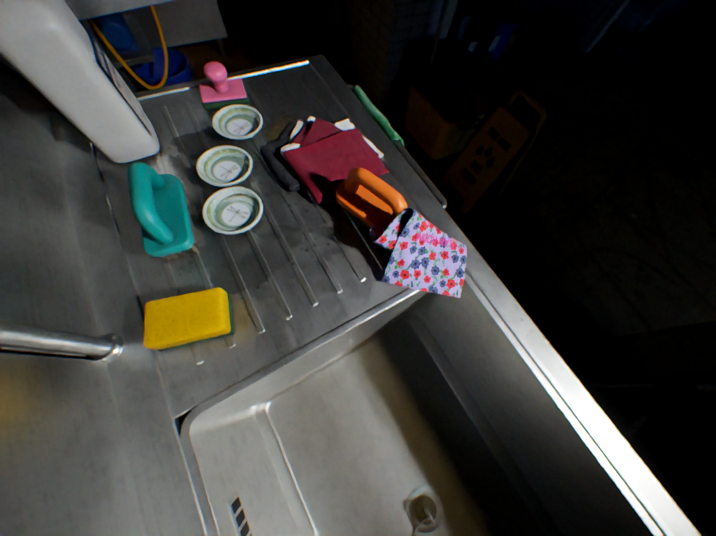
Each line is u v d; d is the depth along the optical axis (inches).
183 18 64.05
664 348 39.11
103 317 14.65
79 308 13.75
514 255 59.74
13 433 8.67
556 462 17.90
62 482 9.33
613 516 15.44
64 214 16.09
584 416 15.39
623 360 42.33
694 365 32.42
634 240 65.50
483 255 58.82
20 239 12.37
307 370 22.24
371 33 55.97
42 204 14.75
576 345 52.84
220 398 13.78
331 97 24.16
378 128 23.01
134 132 17.37
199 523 11.77
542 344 16.85
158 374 13.87
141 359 14.05
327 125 21.03
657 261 63.68
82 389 11.75
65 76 13.69
